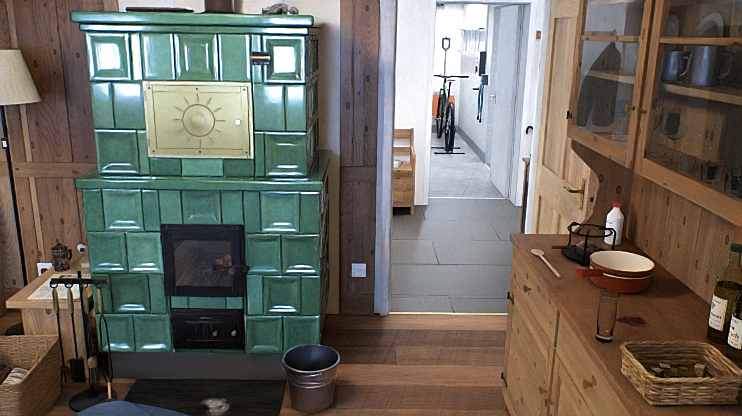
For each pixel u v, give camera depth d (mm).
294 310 3133
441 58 11113
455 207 6559
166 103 2897
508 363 2913
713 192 1551
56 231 3876
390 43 3581
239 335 3133
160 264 3060
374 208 3850
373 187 3815
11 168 3480
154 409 1946
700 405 1530
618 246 2678
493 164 7568
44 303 3061
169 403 3037
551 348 2223
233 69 2881
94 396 3031
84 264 3495
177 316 3103
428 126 6415
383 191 3806
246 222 3009
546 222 3613
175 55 2862
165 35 2838
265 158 3007
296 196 2978
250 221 3007
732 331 1721
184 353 3217
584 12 2510
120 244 3033
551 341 2224
